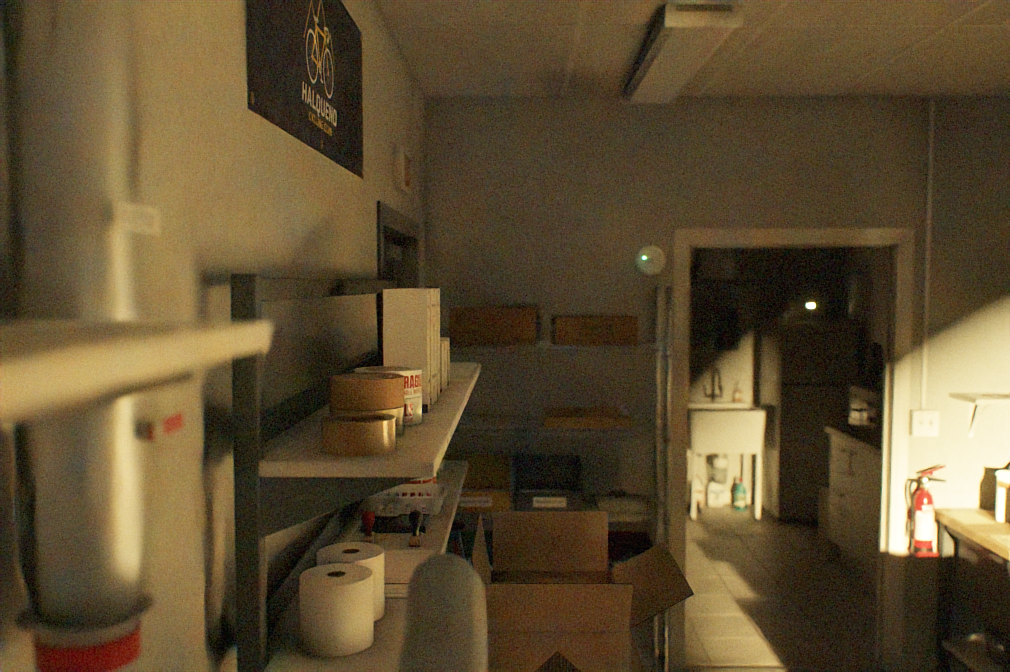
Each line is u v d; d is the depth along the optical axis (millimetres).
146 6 1084
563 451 4338
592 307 4295
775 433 7157
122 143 736
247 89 1482
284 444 1425
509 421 4095
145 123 1082
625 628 1945
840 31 3136
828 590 5573
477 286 4293
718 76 3812
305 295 1589
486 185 4264
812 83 3954
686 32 2903
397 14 2943
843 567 6023
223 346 554
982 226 4257
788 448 7077
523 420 4130
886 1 2801
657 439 4272
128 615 768
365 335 2632
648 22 3030
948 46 3333
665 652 4019
